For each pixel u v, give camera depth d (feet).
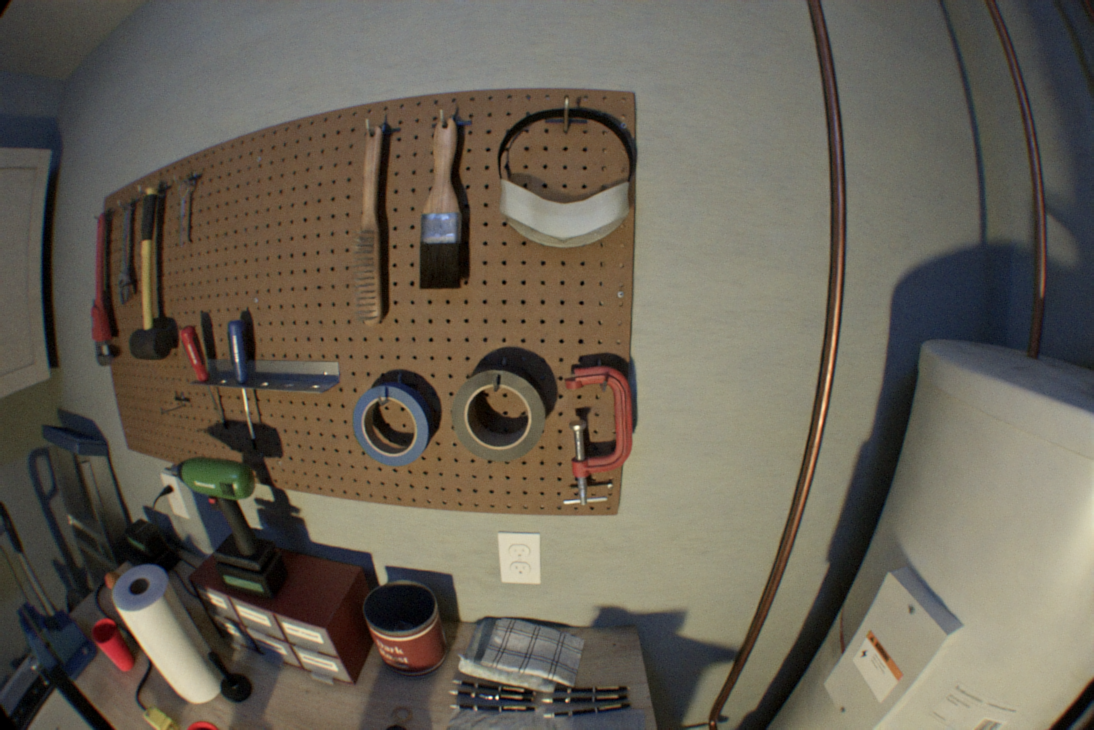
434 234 1.543
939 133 1.598
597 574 2.167
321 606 1.609
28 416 1.493
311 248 1.669
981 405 0.830
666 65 1.584
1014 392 0.689
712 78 1.596
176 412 1.843
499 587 2.183
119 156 1.483
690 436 1.983
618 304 1.775
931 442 1.109
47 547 1.391
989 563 0.679
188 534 2.160
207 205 1.581
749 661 2.439
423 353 1.790
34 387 1.629
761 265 1.802
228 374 1.788
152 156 1.531
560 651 2.003
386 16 1.476
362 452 1.900
